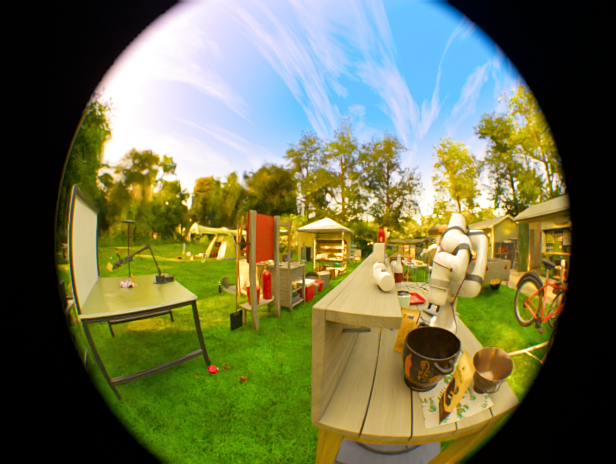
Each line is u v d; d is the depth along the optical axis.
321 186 16.063
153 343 0.942
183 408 0.446
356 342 0.552
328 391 0.249
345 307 0.215
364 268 0.548
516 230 4.091
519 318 0.441
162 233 26.409
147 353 0.742
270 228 2.428
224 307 2.558
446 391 0.157
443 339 0.309
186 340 1.308
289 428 0.582
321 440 0.216
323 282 4.321
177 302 0.905
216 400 0.674
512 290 1.590
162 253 9.084
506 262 1.597
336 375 0.300
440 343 0.314
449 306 0.399
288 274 2.679
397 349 0.450
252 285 1.975
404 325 0.434
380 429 0.162
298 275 2.966
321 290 4.024
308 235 11.090
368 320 0.185
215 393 0.743
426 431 0.108
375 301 0.230
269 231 2.407
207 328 1.730
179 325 1.541
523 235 2.297
